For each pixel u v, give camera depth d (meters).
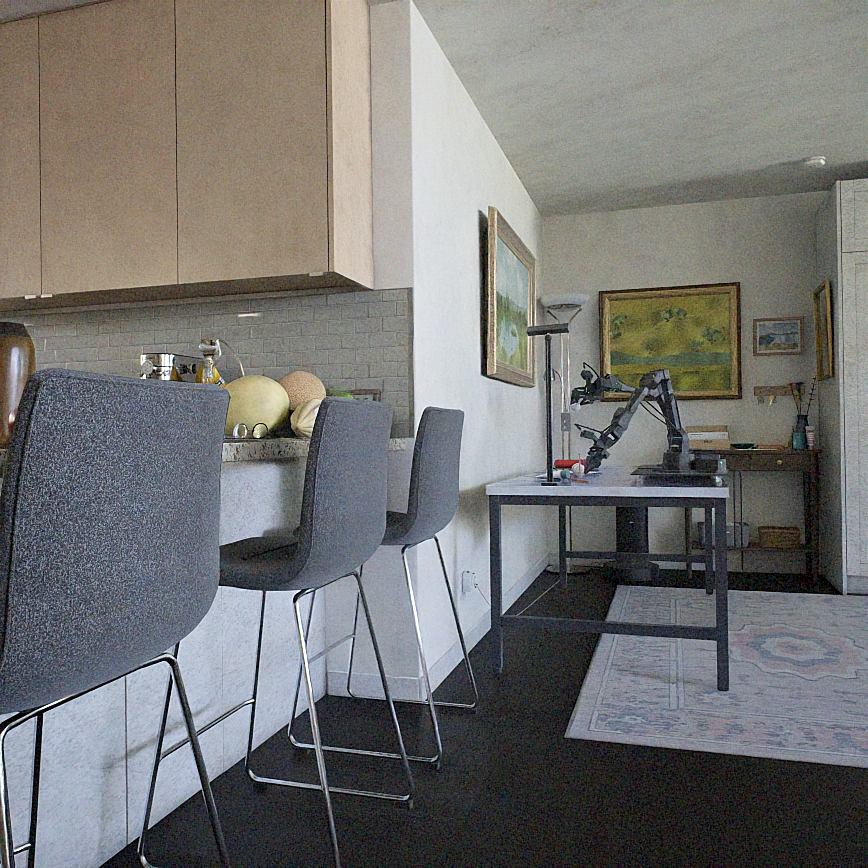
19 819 1.446
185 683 1.943
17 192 2.725
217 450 1.136
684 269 5.092
